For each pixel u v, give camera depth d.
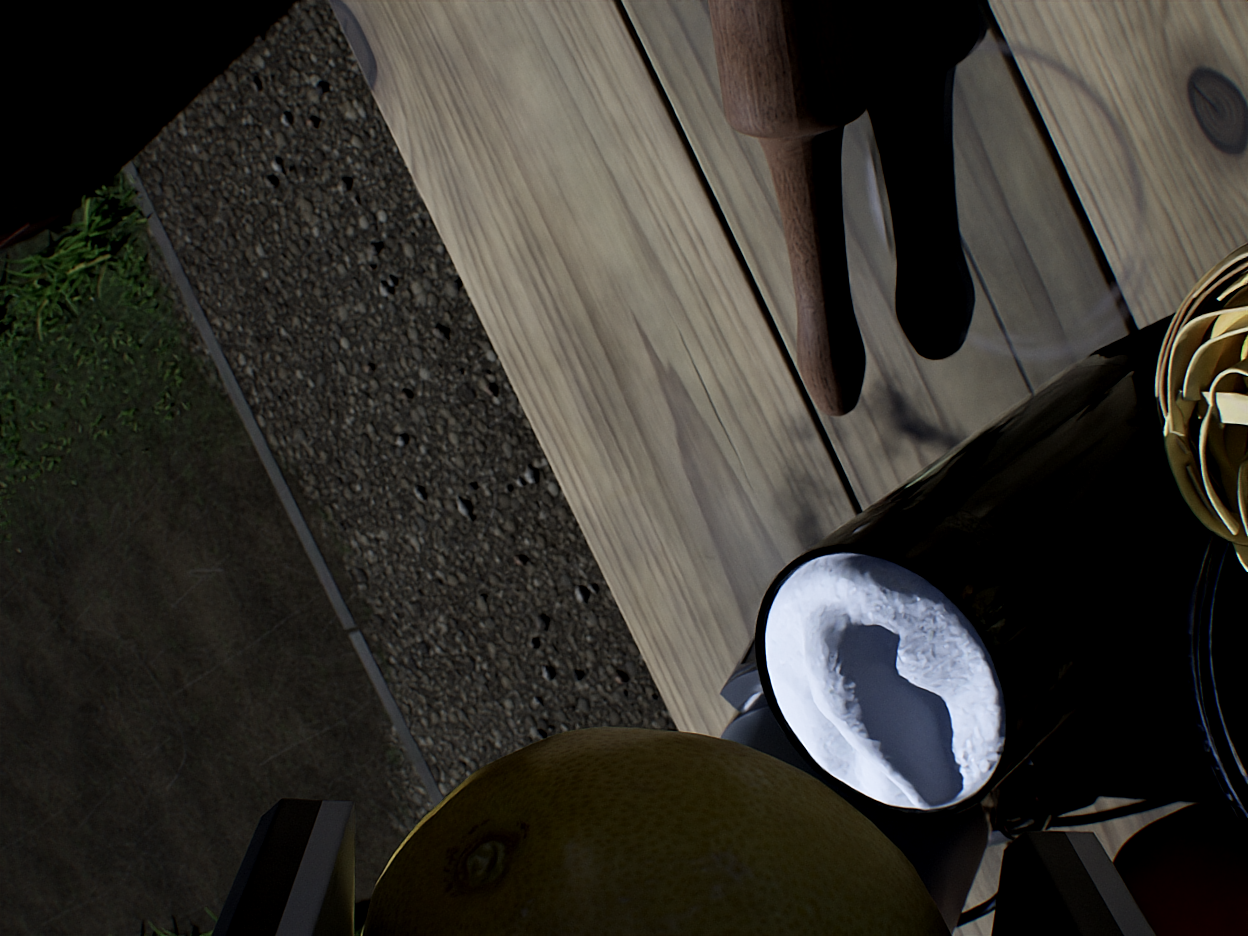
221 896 2.567
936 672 0.450
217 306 2.146
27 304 2.358
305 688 2.293
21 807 2.809
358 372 2.049
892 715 0.456
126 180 2.166
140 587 2.422
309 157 1.981
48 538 2.510
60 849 2.784
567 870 0.196
